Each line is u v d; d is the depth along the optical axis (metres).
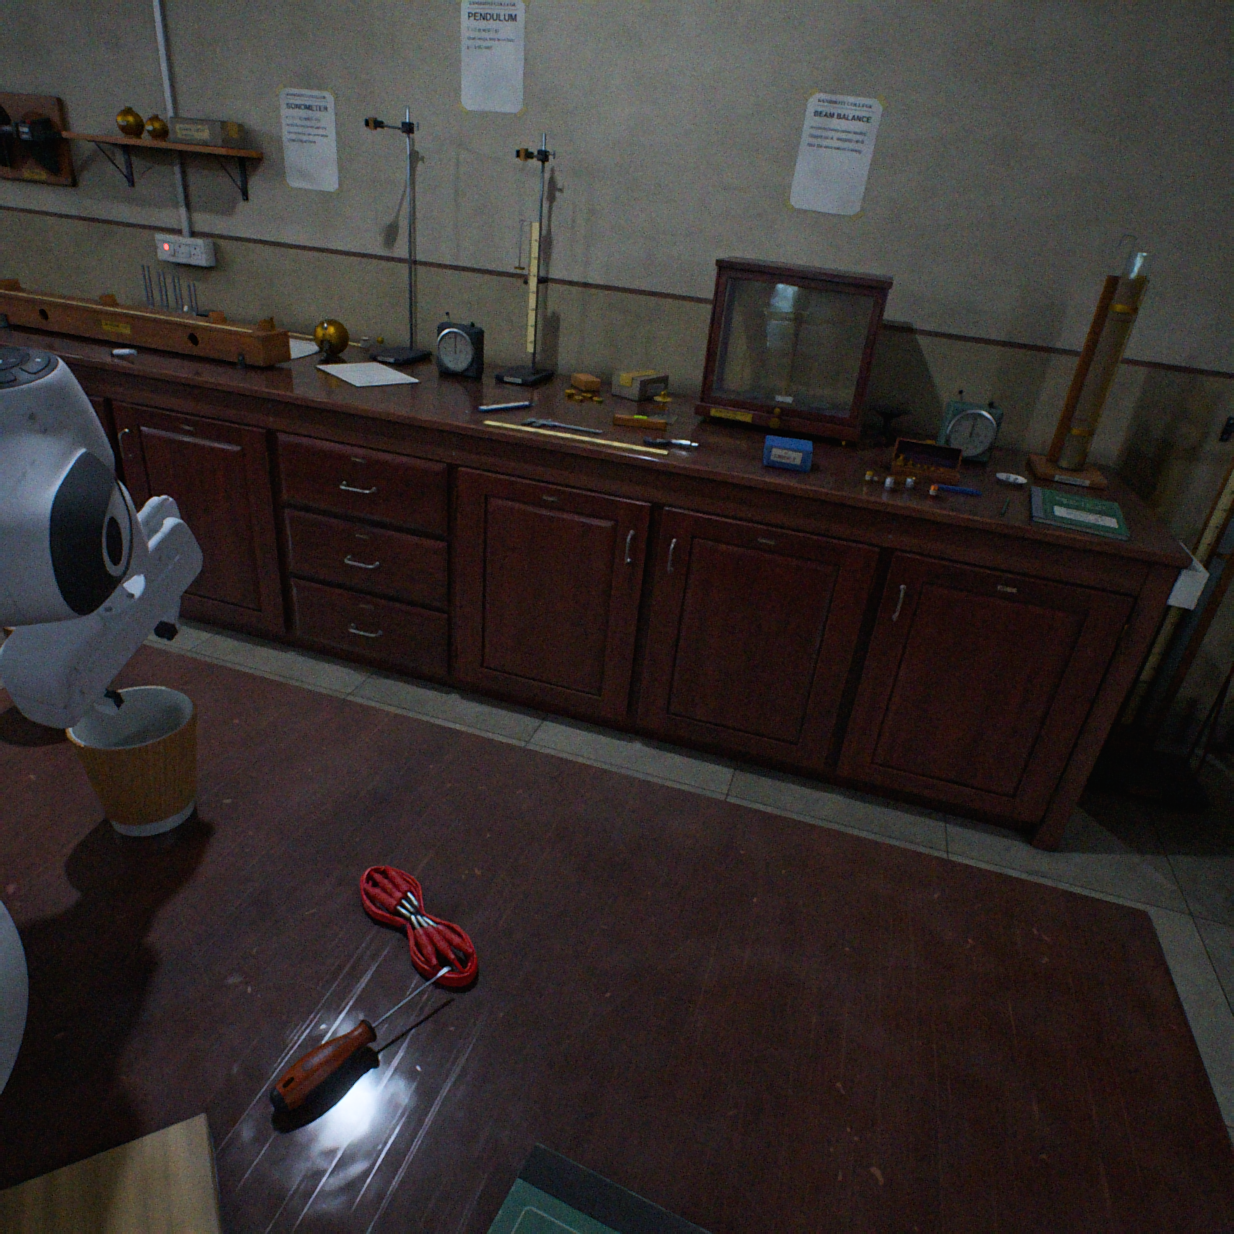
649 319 2.701
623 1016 0.642
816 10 2.228
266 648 2.742
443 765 0.895
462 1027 0.620
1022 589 1.932
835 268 2.480
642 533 2.152
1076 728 2.035
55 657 0.609
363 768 0.877
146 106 2.887
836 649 2.132
